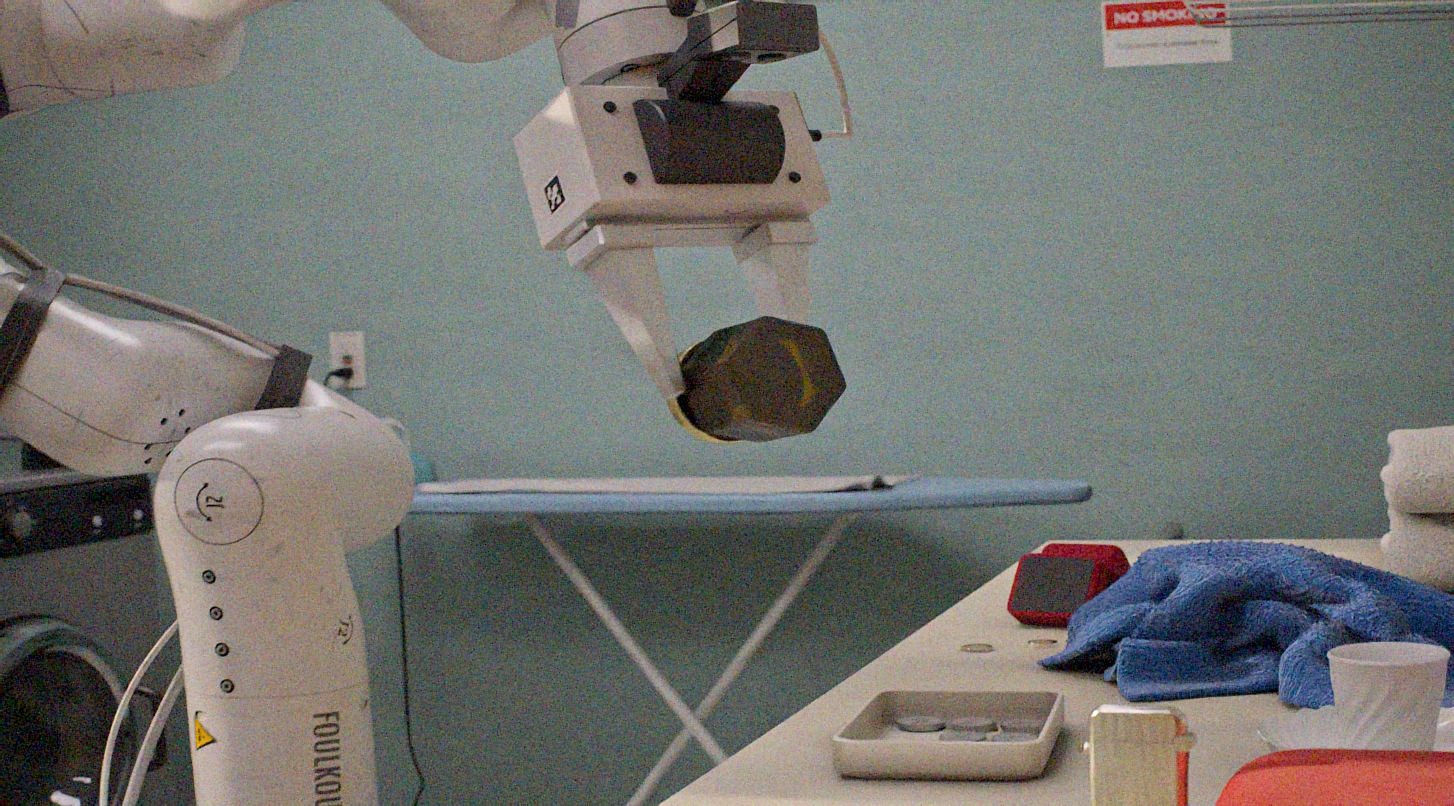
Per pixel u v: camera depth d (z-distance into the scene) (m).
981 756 0.862
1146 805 0.737
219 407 1.011
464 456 3.315
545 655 3.293
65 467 2.882
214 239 3.449
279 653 0.917
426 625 3.363
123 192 3.508
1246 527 2.906
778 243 0.876
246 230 3.426
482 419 3.300
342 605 0.939
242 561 0.908
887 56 3.032
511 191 3.254
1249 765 0.735
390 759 3.407
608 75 0.865
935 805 0.825
